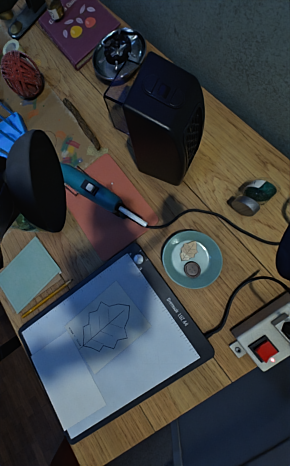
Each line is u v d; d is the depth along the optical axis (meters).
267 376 0.290
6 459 1.069
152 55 0.161
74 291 0.303
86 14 0.366
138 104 0.161
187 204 0.286
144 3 0.307
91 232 0.315
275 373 0.286
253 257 0.255
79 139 0.348
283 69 0.207
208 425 0.287
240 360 0.244
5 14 0.383
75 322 0.295
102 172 0.325
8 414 1.102
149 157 0.237
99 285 0.294
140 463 0.730
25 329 0.316
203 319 0.261
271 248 0.252
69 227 0.331
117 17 0.364
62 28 0.377
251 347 0.221
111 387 0.270
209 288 0.264
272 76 0.220
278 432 0.225
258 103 0.258
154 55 0.161
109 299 0.287
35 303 0.327
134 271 0.284
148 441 0.789
